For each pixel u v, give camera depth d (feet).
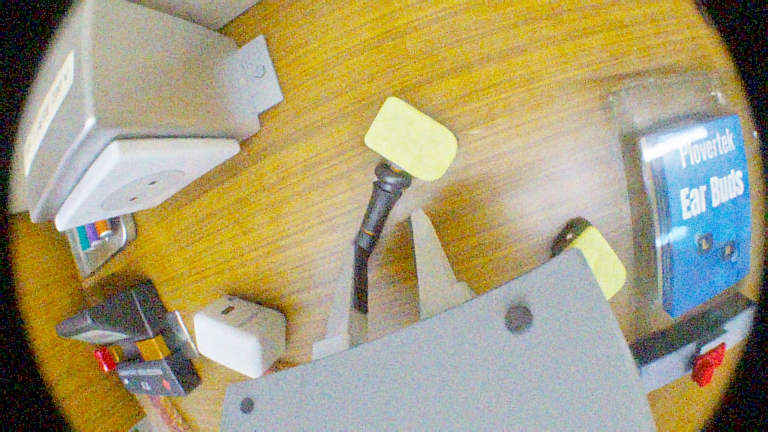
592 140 0.485
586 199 0.504
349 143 0.570
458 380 0.209
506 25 0.481
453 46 0.506
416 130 0.486
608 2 0.424
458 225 0.557
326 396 0.261
